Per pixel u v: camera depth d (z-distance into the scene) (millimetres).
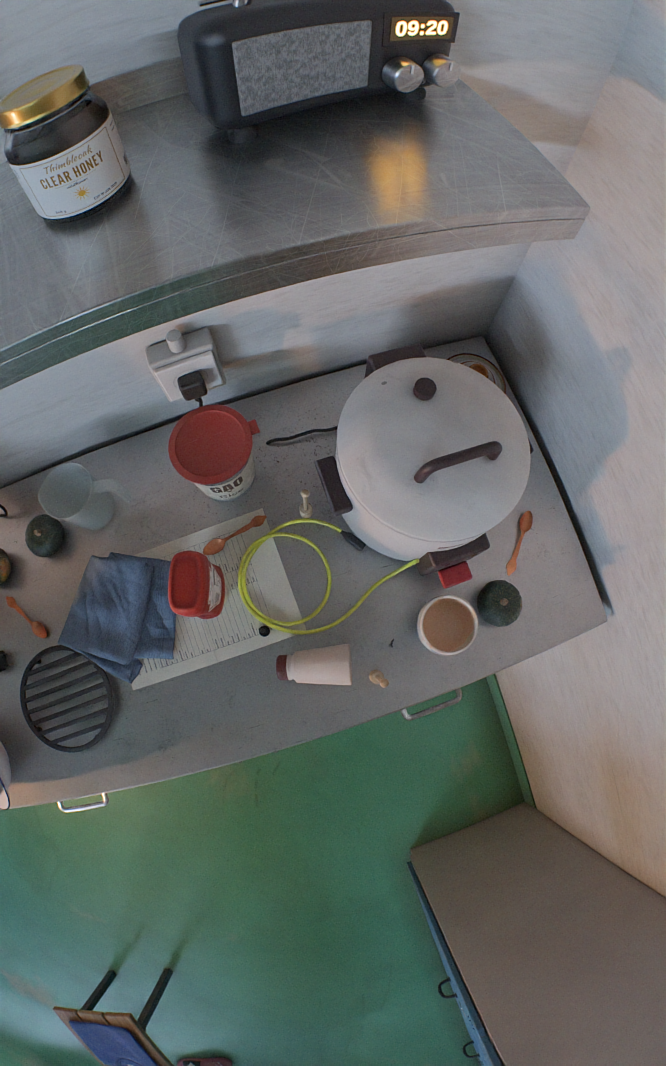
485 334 873
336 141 262
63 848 1385
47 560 756
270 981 1269
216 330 635
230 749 689
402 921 1331
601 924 660
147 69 248
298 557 756
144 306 244
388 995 1247
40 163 192
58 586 746
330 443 798
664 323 444
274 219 242
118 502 778
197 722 698
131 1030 847
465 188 250
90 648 688
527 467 577
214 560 755
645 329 479
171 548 759
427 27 199
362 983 1265
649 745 688
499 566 750
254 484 783
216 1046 1164
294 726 697
